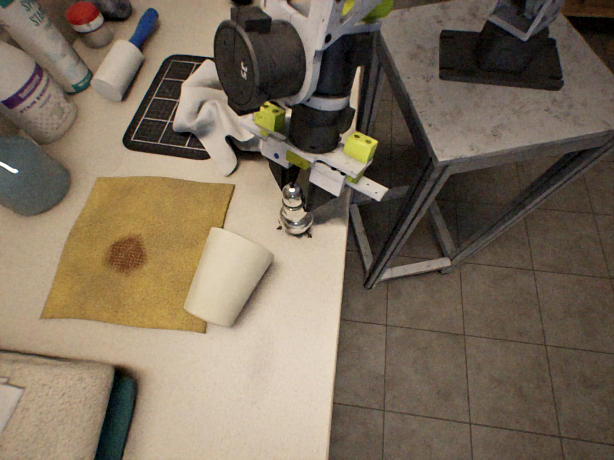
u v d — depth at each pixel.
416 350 1.227
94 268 0.455
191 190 0.498
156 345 0.412
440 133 0.525
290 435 0.365
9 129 0.554
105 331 0.422
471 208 1.460
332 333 0.407
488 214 1.444
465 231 1.415
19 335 0.425
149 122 0.562
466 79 0.563
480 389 1.163
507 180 1.510
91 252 0.465
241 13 0.213
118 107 0.584
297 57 0.241
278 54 0.231
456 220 1.439
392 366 1.208
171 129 0.553
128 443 0.369
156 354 0.407
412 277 1.343
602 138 0.538
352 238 1.427
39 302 0.442
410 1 2.084
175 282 0.441
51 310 0.431
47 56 0.532
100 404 0.316
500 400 1.146
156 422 0.376
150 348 0.410
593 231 1.388
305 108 0.308
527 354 1.203
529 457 1.075
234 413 0.376
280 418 0.372
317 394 0.380
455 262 1.183
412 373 1.195
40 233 0.486
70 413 0.300
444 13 0.647
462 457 1.084
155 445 0.367
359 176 0.355
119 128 0.564
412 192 0.638
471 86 0.564
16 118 0.496
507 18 0.505
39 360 0.339
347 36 0.257
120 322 0.421
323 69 0.279
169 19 0.682
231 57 0.237
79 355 0.411
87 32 0.622
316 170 0.361
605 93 0.544
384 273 1.212
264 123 0.359
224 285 0.366
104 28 0.636
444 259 1.223
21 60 0.475
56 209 0.502
